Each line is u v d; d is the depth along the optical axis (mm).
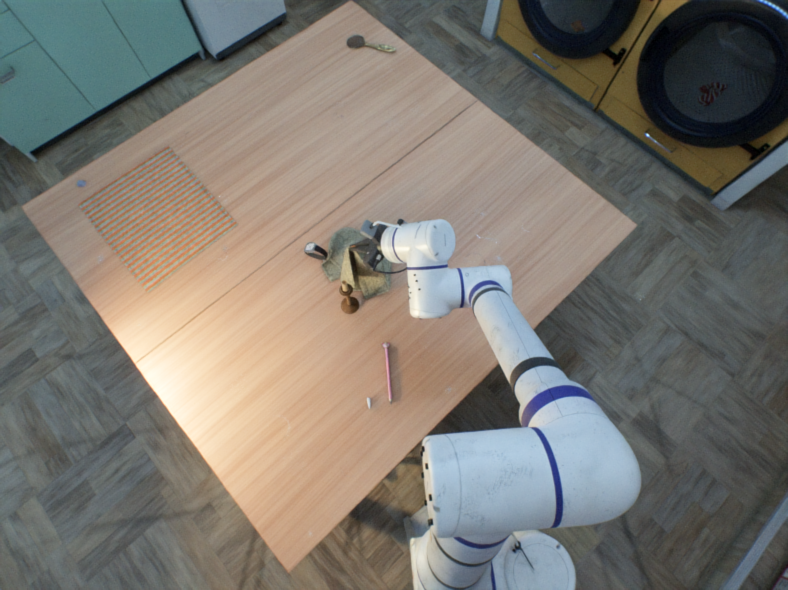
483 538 529
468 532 494
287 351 1295
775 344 2110
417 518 1708
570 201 1478
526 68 2720
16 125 2254
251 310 1339
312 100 1627
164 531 1822
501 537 537
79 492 1873
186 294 1357
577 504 483
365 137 1568
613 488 485
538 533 956
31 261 2250
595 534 1201
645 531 1828
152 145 1553
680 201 2388
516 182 1504
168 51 2527
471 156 1541
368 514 1847
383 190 1491
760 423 1981
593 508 485
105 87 2426
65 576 1765
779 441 1954
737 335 2125
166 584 1756
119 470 1904
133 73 2478
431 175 1513
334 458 1192
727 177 2249
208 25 2477
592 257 1405
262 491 1162
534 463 493
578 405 572
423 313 1011
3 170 2444
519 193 1488
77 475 1896
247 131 1576
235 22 2577
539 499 481
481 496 480
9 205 2366
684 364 2074
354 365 1281
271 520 1138
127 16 2253
